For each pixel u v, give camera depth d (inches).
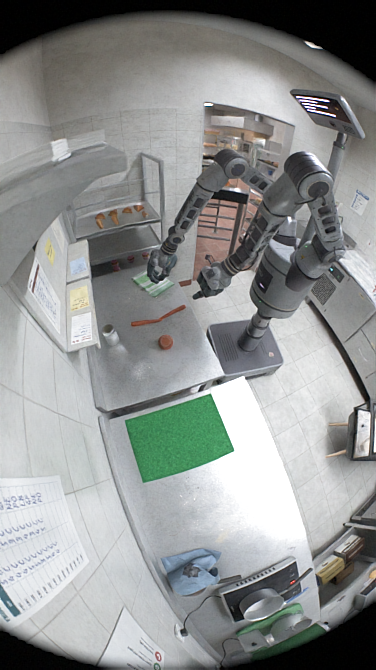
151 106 29.48
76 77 14.54
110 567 10.74
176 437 32.62
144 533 23.49
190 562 19.43
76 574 6.53
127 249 55.85
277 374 74.92
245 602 11.29
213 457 30.60
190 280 97.38
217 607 12.98
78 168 6.04
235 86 23.34
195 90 25.56
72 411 21.68
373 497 36.79
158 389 37.31
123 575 11.34
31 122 14.78
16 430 10.44
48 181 5.98
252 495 26.61
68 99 20.56
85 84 17.80
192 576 16.64
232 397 36.12
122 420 34.36
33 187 5.88
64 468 14.49
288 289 37.34
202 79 21.68
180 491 27.88
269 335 71.33
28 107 11.52
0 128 7.62
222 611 12.00
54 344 22.36
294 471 54.92
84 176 6.47
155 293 48.32
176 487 28.27
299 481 52.58
